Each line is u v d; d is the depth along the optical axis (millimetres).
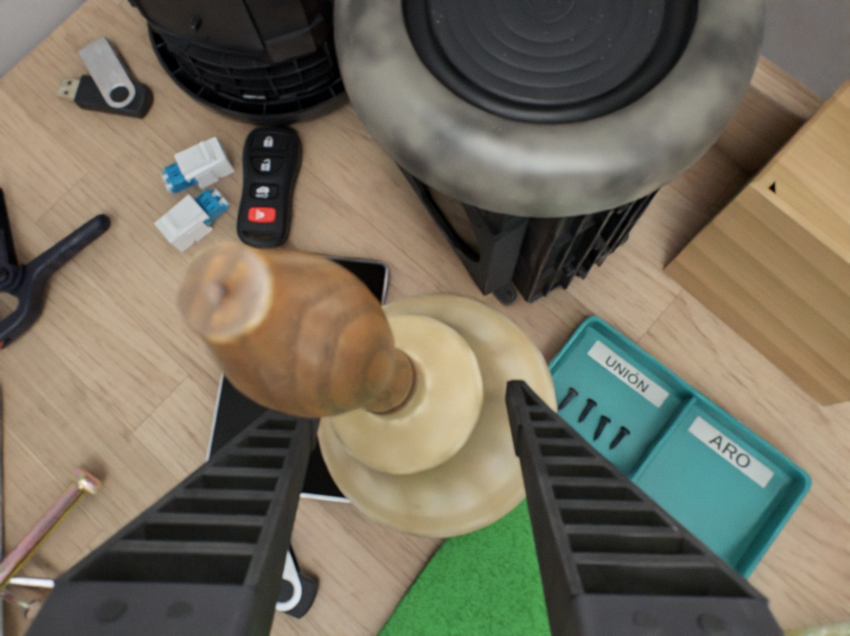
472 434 185
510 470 217
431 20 233
